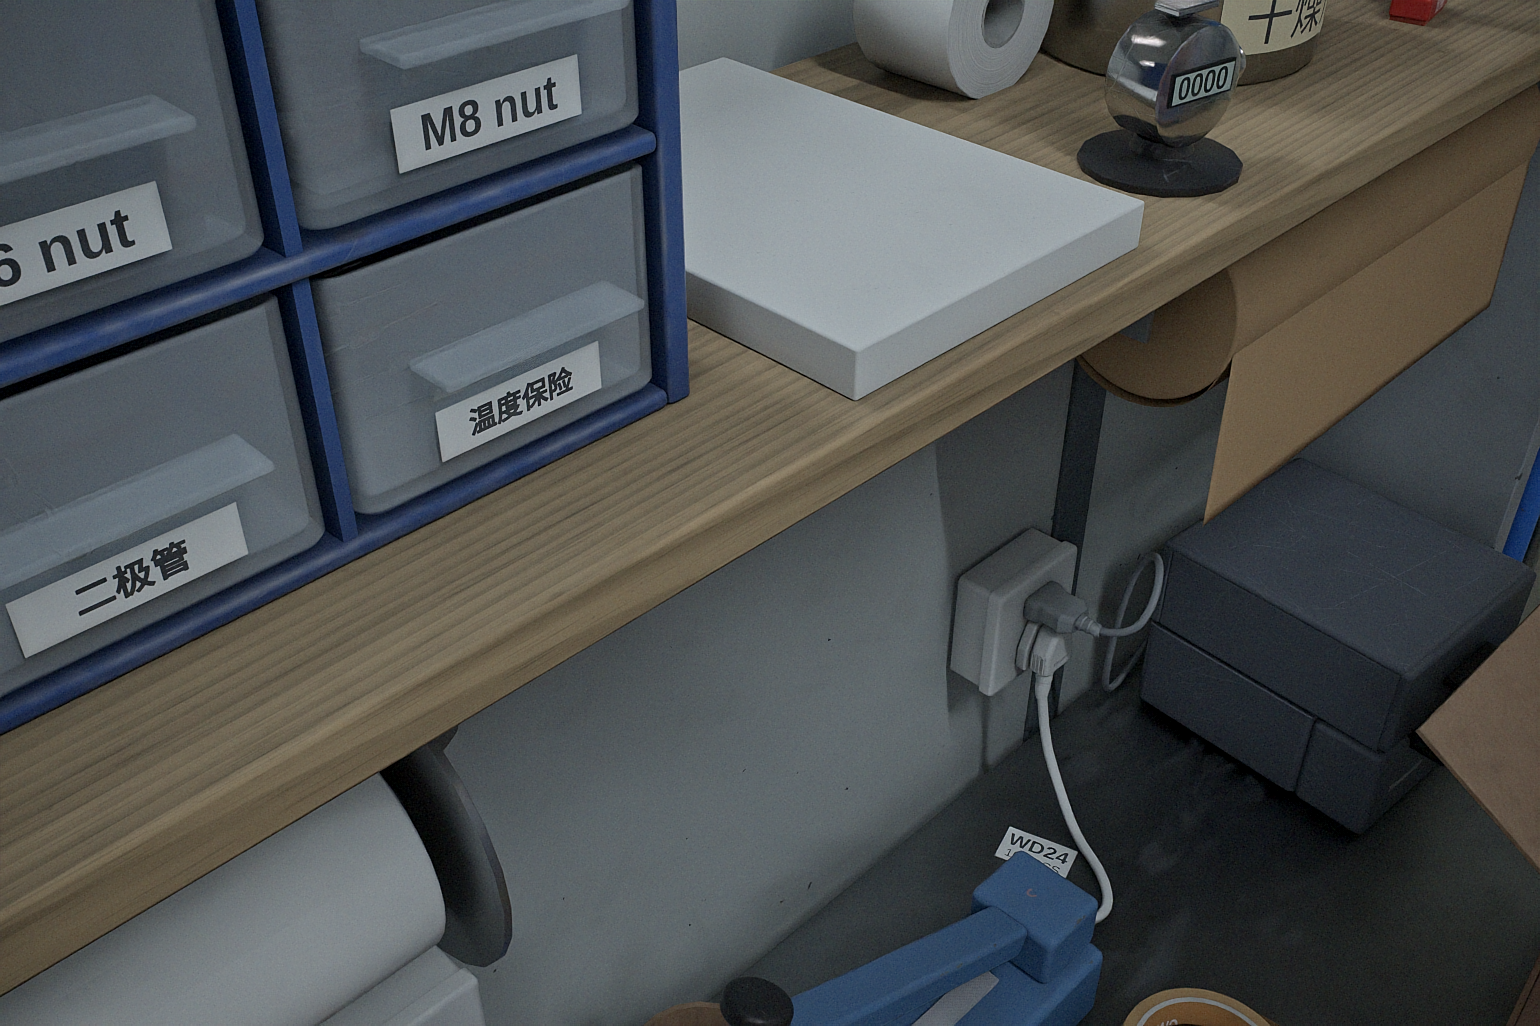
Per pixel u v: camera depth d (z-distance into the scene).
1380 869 1.035
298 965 0.434
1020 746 1.131
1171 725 1.150
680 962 0.946
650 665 0.793
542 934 0.824
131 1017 0.404
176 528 0.319
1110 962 0.971
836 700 0.949
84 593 0.310
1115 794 1.091
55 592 0.305
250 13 0.286
